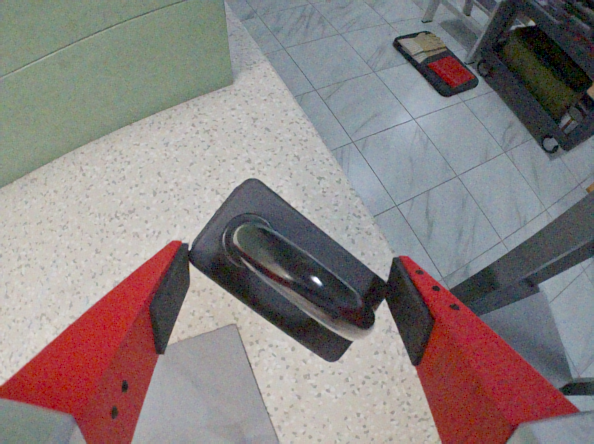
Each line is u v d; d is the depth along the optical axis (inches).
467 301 22.94
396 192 51.53
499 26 52.57
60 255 8.63
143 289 3.01
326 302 2.97
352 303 3.07
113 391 2.12
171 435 7.03
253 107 10.94
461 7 74.80
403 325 3.72
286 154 10.26
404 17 70.19
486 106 60.43
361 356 8.09
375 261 9.08
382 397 7.71
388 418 7.50
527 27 52.46
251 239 3.22
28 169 9.46
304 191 9.80
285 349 8.08
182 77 10.01
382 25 68.16
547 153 57.10
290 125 10.71
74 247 8.76
